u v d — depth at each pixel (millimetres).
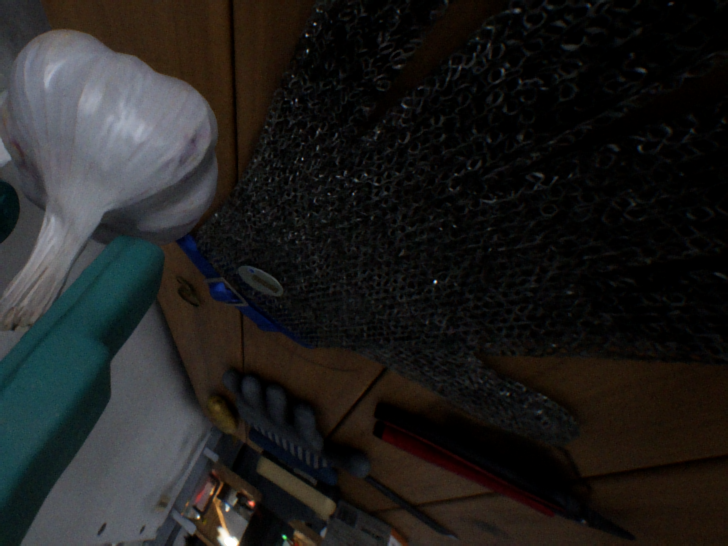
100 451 435
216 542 1583
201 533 1597
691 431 132
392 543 499
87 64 76
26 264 76
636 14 72
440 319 165
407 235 133
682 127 80
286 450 437
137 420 500
